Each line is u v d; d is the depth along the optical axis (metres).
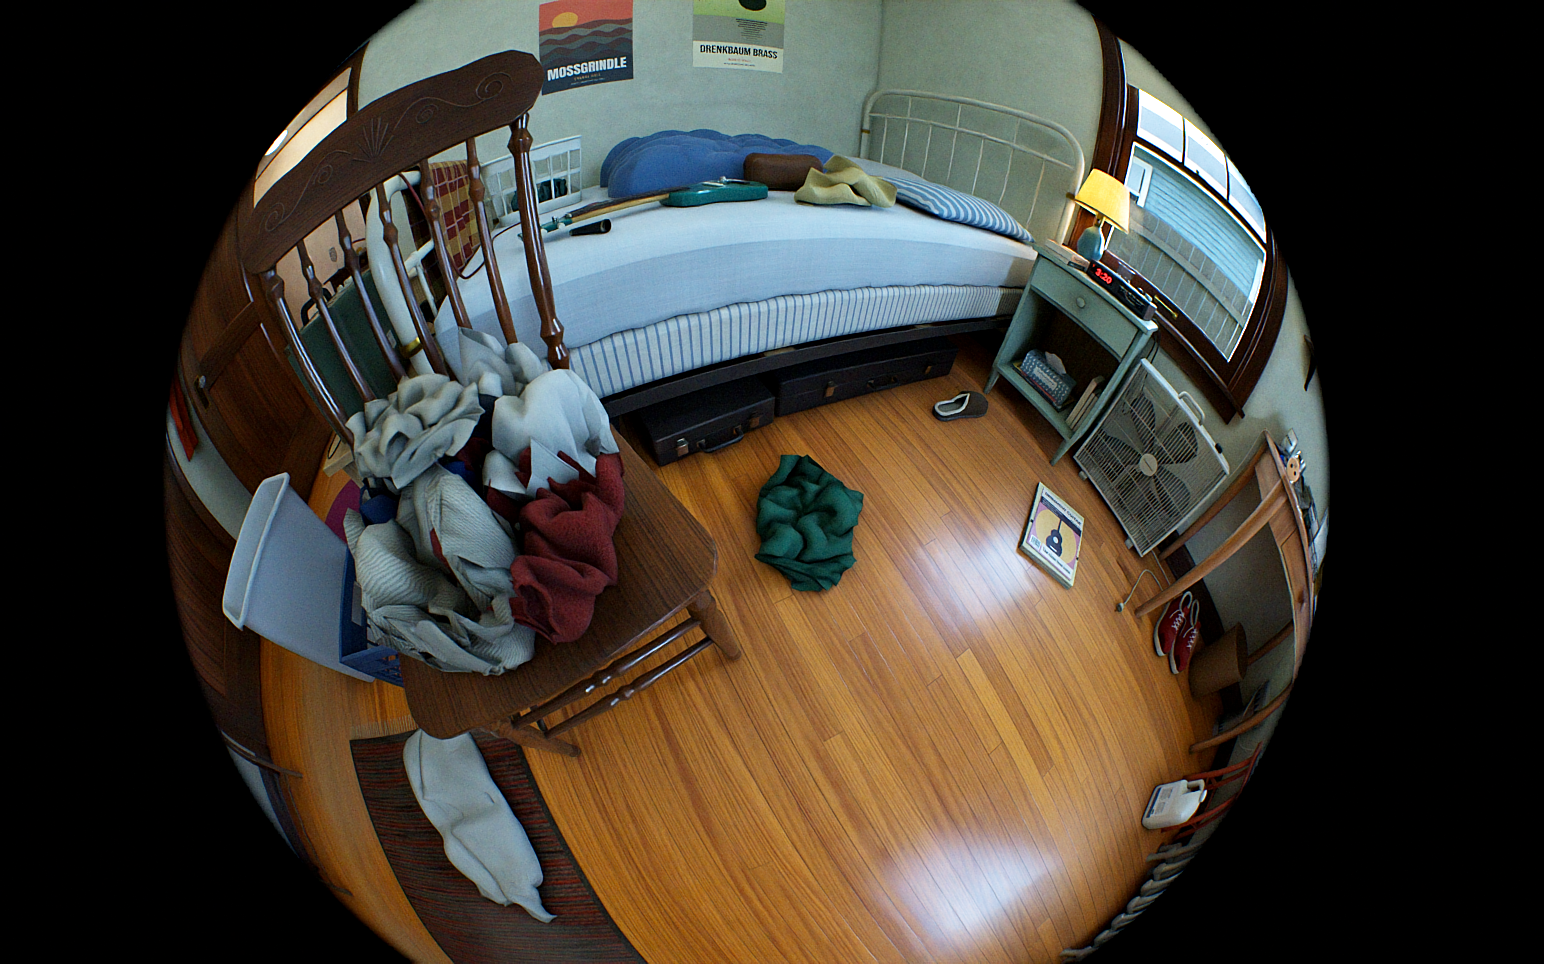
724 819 0.509
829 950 0.279
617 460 0.349
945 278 0.870
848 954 0.264
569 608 0.264
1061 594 0.772
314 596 0.405
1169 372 0.652
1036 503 0.936
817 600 0.801
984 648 0.710
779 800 0.536
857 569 0.846
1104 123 0.335
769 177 0.776
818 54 0.916
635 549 0.370
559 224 0.528
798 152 0.892
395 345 0.525
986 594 0.793
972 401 1.141
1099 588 0.767
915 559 0.859
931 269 0.826
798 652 0.731
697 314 0.703
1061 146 0.593
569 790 0.514
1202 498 0.508
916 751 0.582
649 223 0.576
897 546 0.882
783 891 0.399
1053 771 0.478
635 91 0.898
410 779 0.375
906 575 0.834
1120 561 0.815
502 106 0.197
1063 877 0.247
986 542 0.884
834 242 0.669
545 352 0.601
